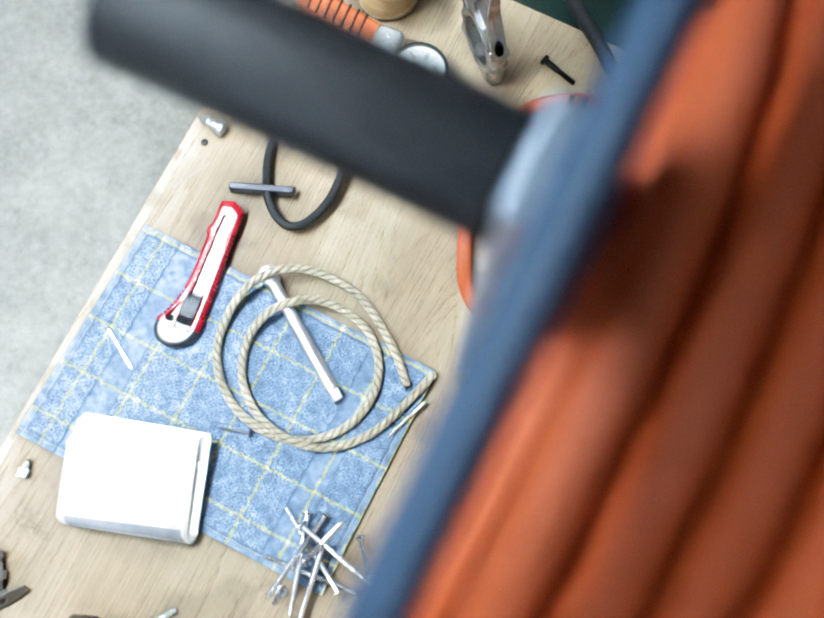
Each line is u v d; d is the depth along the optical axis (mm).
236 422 932
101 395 936
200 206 987
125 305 957
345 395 940
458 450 118
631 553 168
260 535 908
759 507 164
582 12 1033
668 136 194
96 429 911
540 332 120
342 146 165
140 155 1958
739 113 182
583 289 185
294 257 976
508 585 173
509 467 185
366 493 919
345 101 163
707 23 229
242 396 938
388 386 943
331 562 903
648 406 172
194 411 934
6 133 1965
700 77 191
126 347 947
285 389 940
